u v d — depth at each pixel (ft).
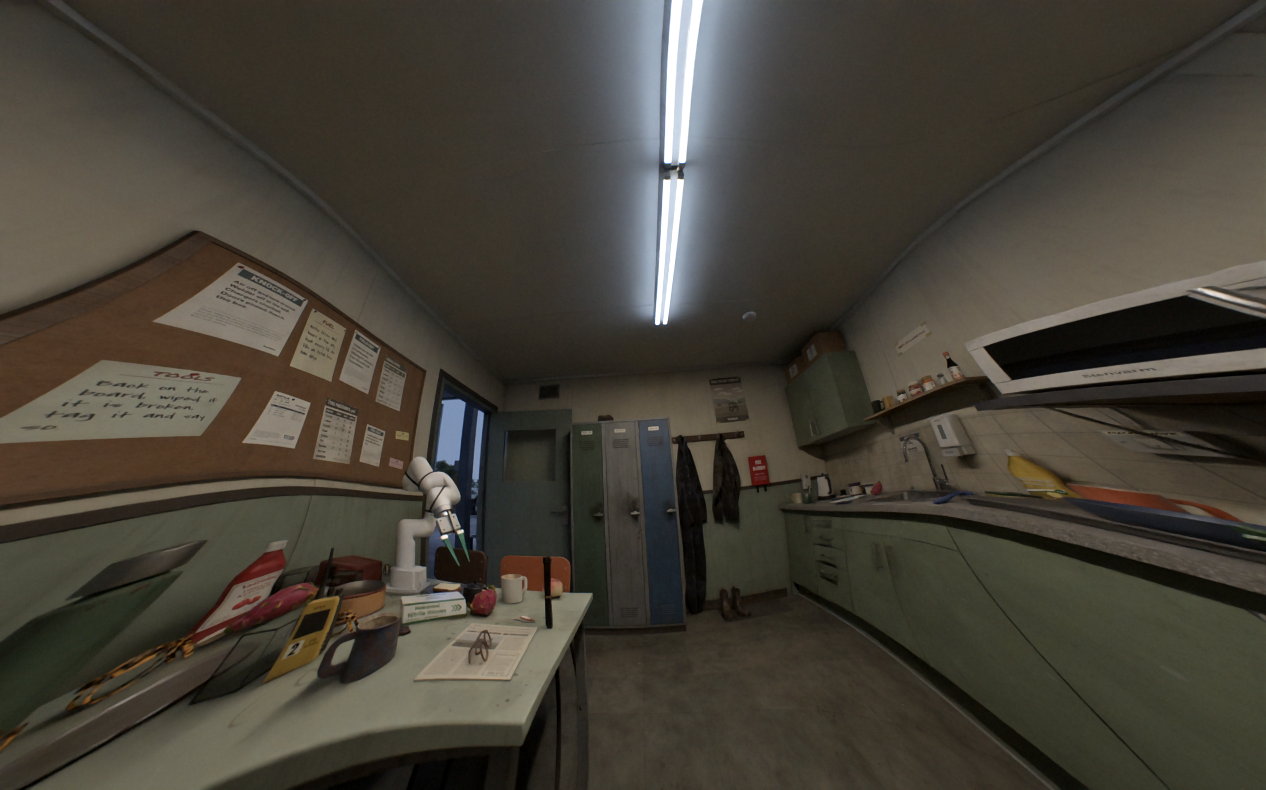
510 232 4.751
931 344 4.694
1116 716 2.615
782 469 9.031
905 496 5.046
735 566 8.079
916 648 3.701
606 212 4.535
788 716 3.331
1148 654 2.413
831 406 7.211
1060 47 2.792
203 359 2.474
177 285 2.430
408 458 5.467
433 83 2.492
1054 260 3.363
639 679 4.424
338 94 2.549
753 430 9.599
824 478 7.711
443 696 1.379
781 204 4.306
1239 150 2.908
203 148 2.727
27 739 1.928
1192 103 3.047
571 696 3.971
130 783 1.437
